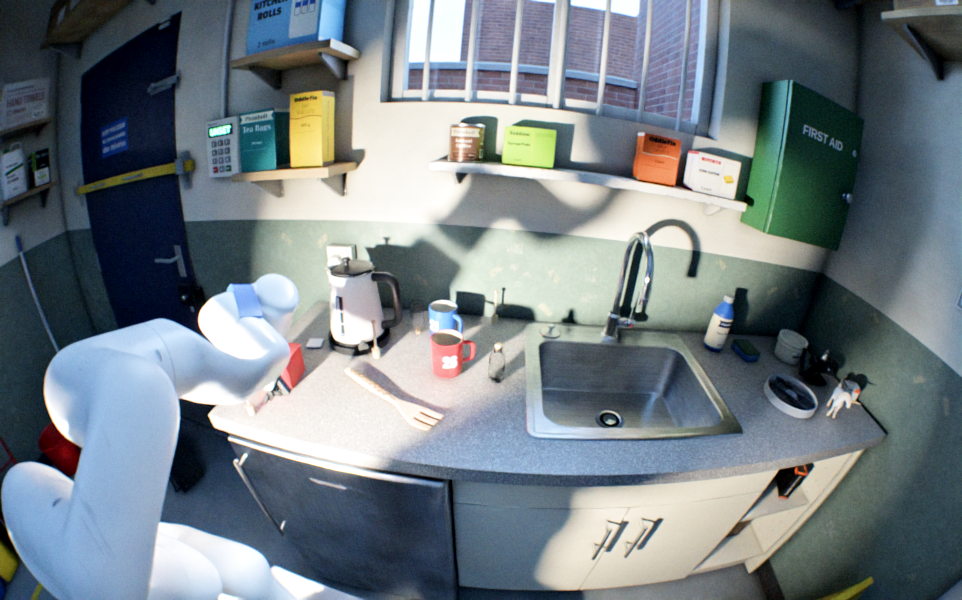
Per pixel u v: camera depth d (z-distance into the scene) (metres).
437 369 0.842
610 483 0.631
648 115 0.939
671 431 0.724
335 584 0.998
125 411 0.130
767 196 0.843
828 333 0.999
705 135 0.949
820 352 1.033
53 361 0.113
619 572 0.920
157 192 0.956
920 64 0.419
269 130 0.749
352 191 0.988
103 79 0.688
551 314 1.151
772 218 0.835
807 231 0.842
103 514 0.088
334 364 0.849
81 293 1.167
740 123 0.861
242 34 0.742
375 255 1.075
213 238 1.047
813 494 0.857
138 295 1.164
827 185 0.775
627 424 0.979
